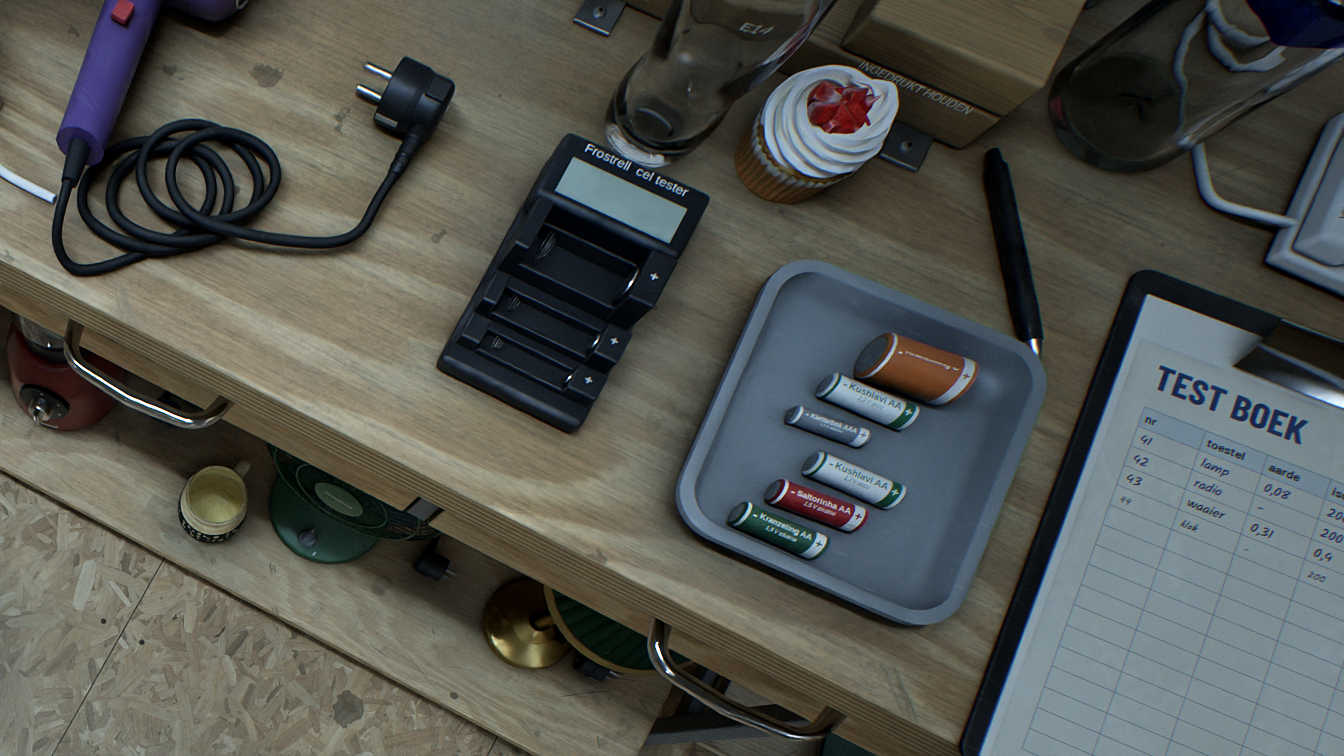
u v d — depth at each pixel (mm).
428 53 552
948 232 523
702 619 503
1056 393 507
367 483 648
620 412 517
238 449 1259
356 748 1364
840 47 513
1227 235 515
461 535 646
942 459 501
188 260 541
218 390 555
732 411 510
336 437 531
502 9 554
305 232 540
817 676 495
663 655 581
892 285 520
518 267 505
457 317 529
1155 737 476
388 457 521
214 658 1392
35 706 1395
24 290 569
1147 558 489
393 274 534
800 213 528
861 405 497
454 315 529
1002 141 529
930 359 484
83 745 1383
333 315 533
